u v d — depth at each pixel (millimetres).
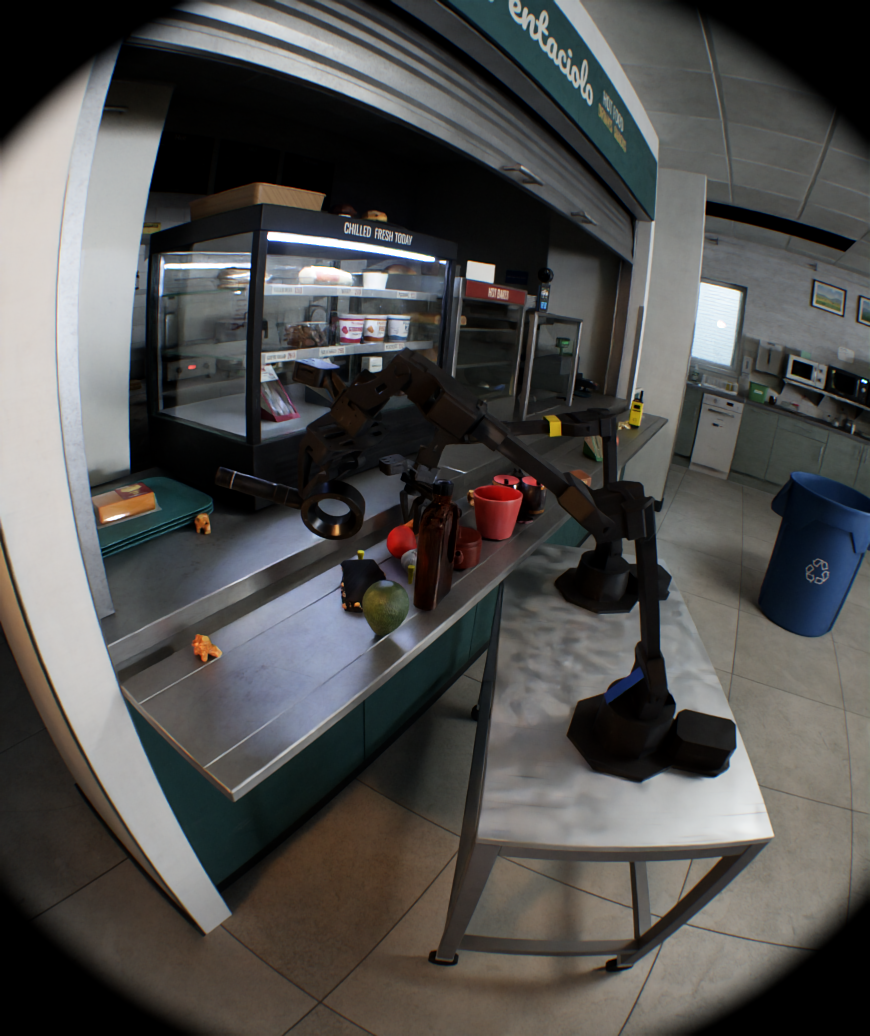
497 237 3807
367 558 1021
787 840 1154
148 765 670
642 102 1891
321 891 1067
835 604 2185
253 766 528
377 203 3674
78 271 465
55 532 479
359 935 956
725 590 2740
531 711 846
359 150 3269
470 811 1163
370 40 675
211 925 874
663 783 688
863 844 1033
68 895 811
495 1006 778
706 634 2314
